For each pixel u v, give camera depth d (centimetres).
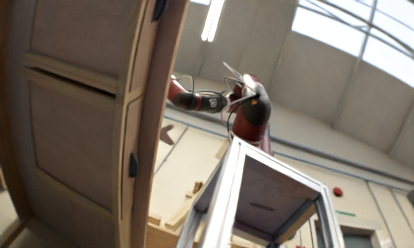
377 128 459.6
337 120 487.5
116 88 57.1
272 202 73.1
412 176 385.1
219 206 42.3
